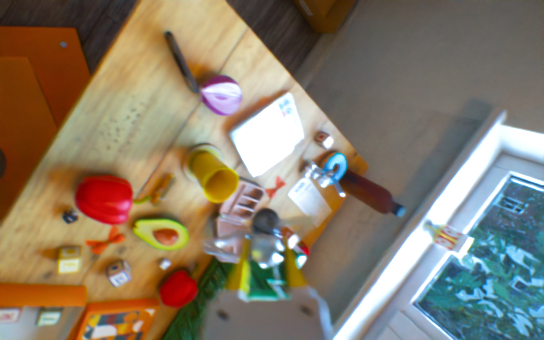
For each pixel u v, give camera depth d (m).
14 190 0.528
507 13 0.806
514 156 0.785
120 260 0.521
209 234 0.622
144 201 0.454
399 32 1.065
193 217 0.576
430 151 0.790
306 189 0.744
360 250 0.808
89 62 0.932
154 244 0.516
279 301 0.194
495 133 0.704
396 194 0.805
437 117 0.818
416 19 1.034
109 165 0.437
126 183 0.438
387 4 1.181
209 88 0.426
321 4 1.322
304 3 1.192
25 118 0.490
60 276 0.473
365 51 1.151
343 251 0.843
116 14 0.915
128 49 0.383
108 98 0.396
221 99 0.446
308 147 0.677
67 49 0.877
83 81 0.936
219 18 0.431
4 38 0.791
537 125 0.644
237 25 0.452
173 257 0.593
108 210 0.396
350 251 0.828
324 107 1.179
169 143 0.476
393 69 1.009
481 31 0.837
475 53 0.821
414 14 1.052
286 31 1.287
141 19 0.376
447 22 0.934
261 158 0.579
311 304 0.189
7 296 0.413
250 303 0.194
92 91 0.382
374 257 0.772
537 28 0.733
